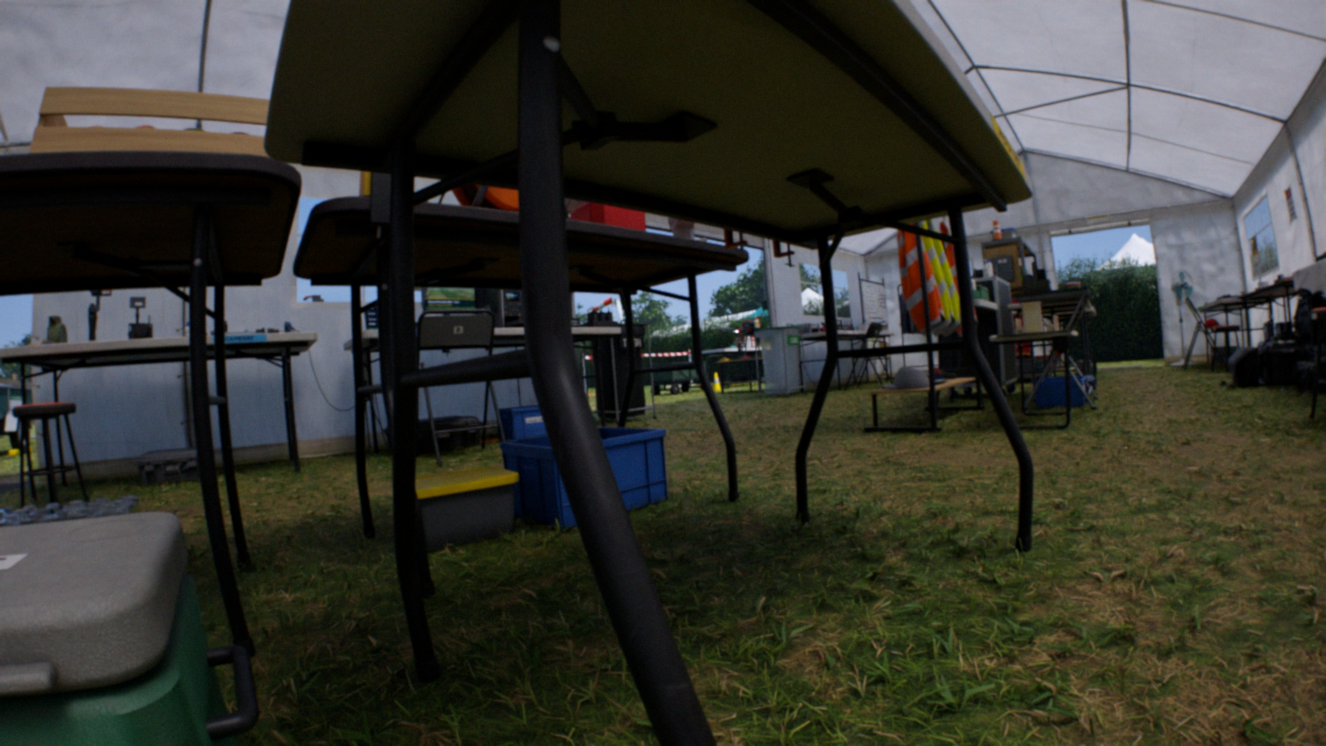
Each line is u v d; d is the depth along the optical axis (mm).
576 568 1036
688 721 228
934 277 2445
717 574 956
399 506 563
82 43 1413
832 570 911
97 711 132
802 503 1208
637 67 475
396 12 333
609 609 252
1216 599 464
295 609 753
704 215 972
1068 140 5374
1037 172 6337
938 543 961
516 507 1478
